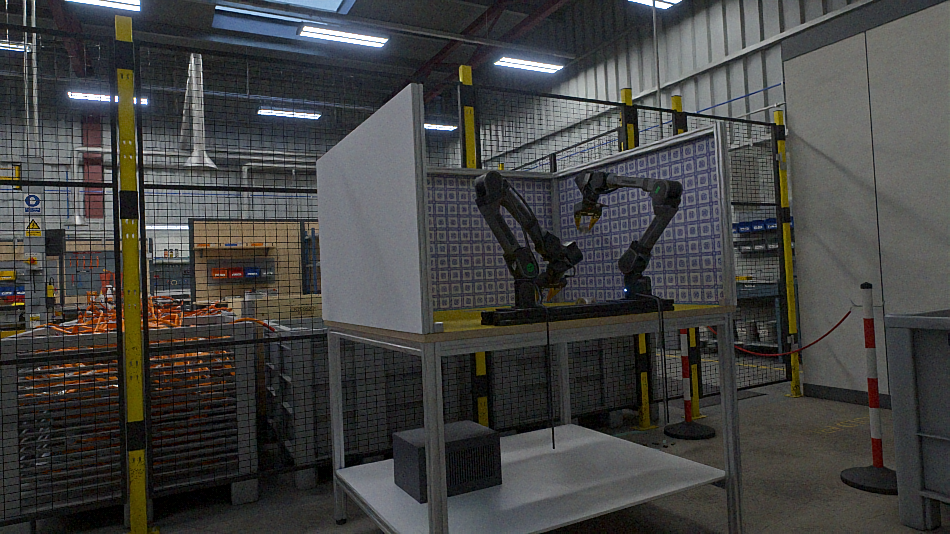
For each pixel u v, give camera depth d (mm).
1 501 2365
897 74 3884
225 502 2818
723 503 2525
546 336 1811
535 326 1771
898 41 3874
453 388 3329
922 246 3785
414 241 1623
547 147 10899
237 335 2798
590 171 2214
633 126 3875
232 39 10598
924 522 2184
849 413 3927
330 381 2524
